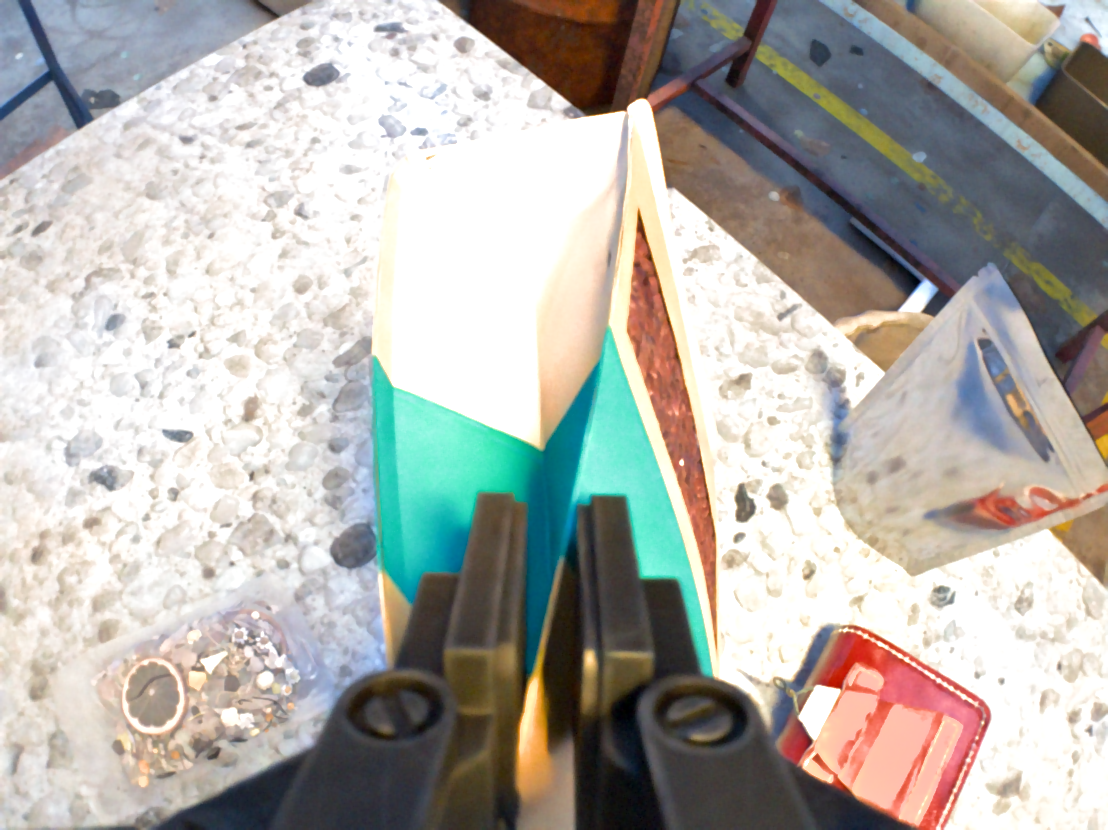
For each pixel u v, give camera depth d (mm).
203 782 448
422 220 235
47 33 1857
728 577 554
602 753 75
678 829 58
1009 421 423
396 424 161
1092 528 1653
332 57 713
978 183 2068
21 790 423
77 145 634
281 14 1902
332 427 559
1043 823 503
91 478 516
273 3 1881
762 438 604
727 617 541
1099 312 1940
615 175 215
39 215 599
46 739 440
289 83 693
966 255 1940
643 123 235
